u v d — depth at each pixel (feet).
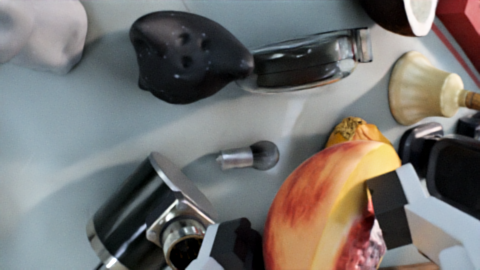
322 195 0.248
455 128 1.154
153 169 0.499
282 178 0.797
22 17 0.208
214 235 0.316
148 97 0.590
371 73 0.837
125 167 0.607
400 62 0.861
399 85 0.861
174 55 0.269
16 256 0.536
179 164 0.661
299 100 0.752
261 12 0.643
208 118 0.661
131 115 0.584
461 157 0.818
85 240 0.604
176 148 0.647
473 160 0.779
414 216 0.212
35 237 0.547
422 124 1.012
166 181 0.485
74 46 0.442
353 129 0.693
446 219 0.184
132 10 0.524
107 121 0.565
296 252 0.242
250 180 0.754
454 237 0.169
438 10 0.893
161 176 0.489
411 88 0.841
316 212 0.242
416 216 0.208
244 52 0.275
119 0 0.507
